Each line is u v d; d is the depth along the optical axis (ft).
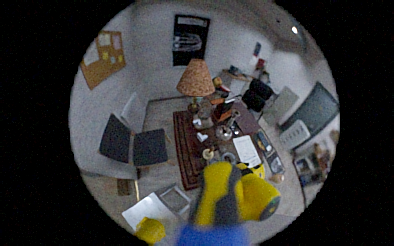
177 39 3.187
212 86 1.898
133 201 1.389
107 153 0.848
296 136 3.558
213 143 4.545
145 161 1.956
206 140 4.618
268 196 0.220
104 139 0.878
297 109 4.166
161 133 2.813
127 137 1.902
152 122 4.824
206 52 4.420
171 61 4.239
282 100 4.658
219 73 6.238
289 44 2.410
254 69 6.542
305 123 3.364
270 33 2.907
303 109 3.497
